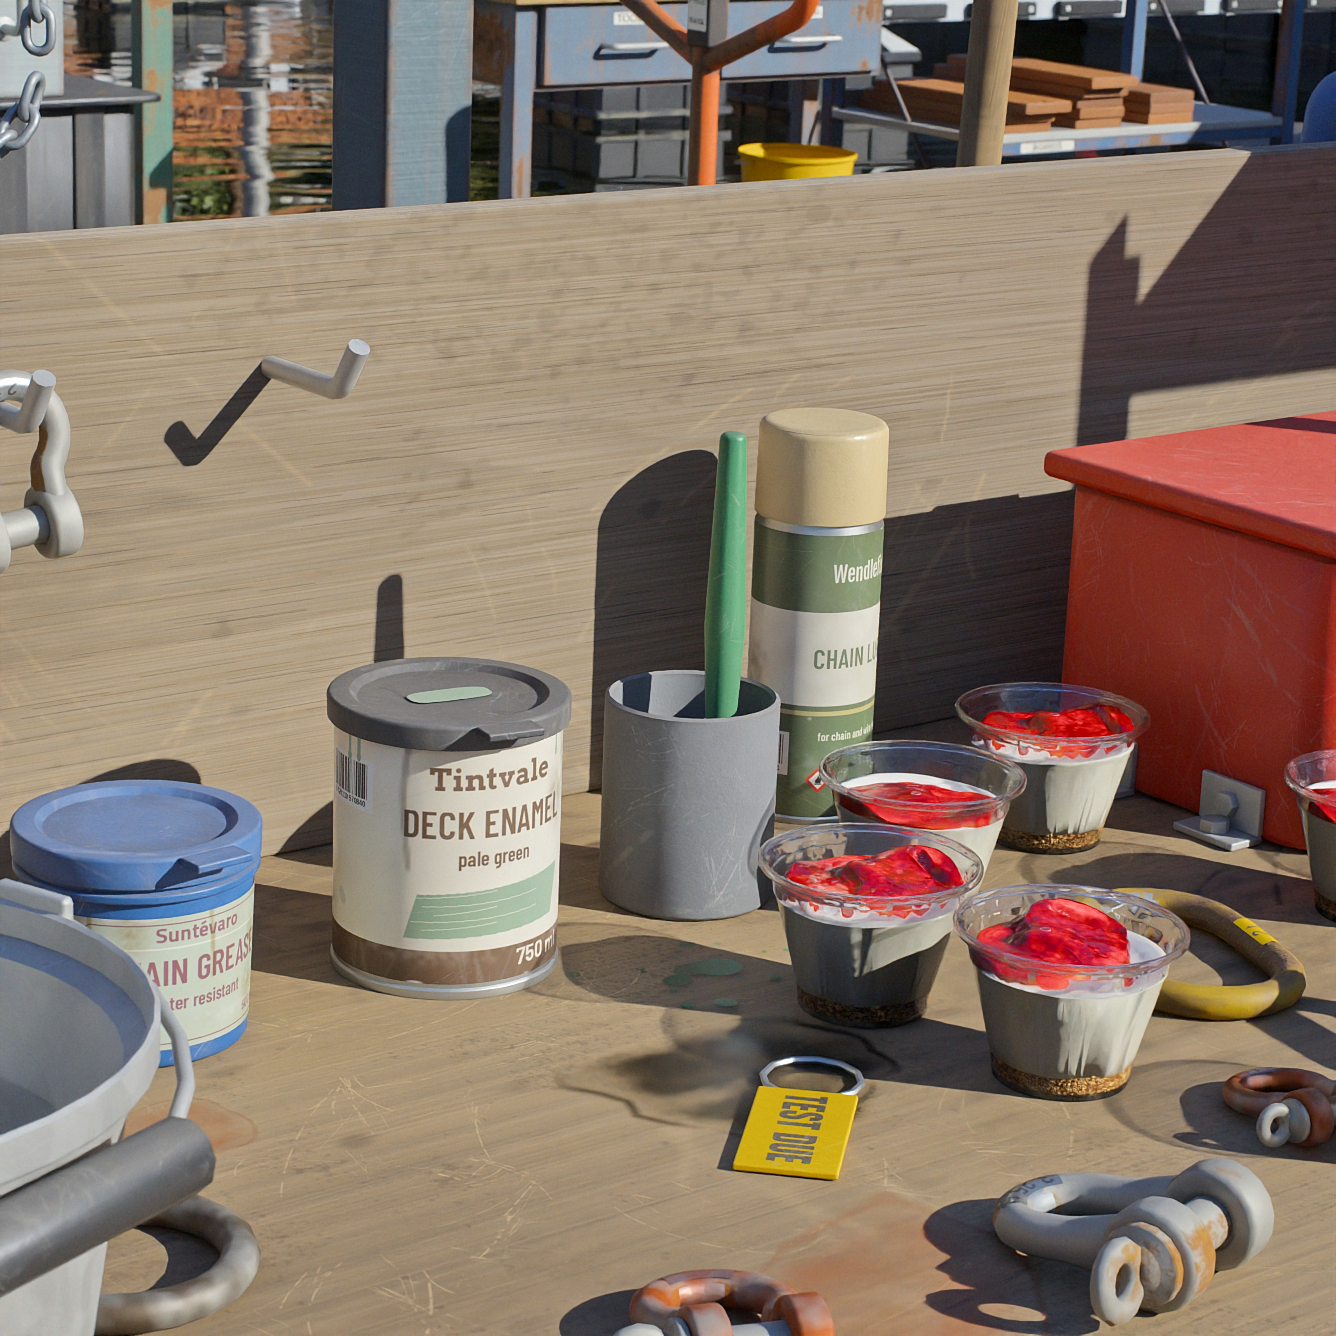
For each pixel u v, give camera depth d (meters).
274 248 1.478
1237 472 1.669
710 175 4.030
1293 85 7.780
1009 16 1.782
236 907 1.319
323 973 1.420
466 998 1.398
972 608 1.801
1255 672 1.617
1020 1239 1.173
